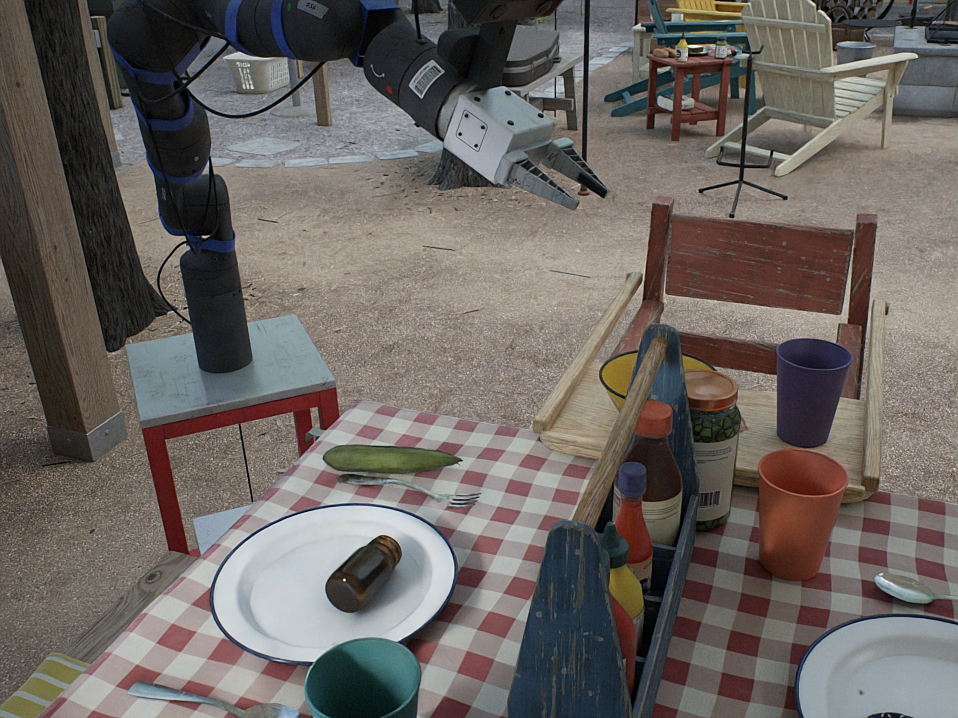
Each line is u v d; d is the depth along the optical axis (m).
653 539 0.971
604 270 3.872
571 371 1.357
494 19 0.804
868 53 7.129
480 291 3.701
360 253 4.114
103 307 3.291
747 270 1.605
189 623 0.971
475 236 4.280
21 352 3.301
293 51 0.954
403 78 0.886
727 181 4.969
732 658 0.912
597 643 0.700
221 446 2.713
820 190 4.792
